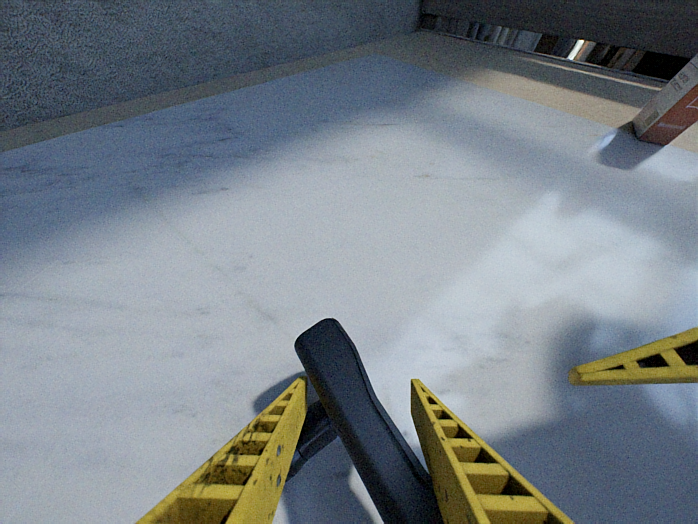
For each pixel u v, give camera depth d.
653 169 0.277
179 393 0.142
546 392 0.141
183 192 0.257
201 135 0.334
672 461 0.121
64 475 0.120
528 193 0.252
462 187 0.259
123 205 0.245
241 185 0.264
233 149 0.311
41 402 0.139
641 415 0.133
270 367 0.150
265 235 0.218
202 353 0.155
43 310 0.175
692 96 0.269
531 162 0.287
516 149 0.306
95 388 0.144
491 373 0.147
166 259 0.202
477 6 0.633
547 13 0.544
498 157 0.295
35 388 0.144
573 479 0.118
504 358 0.152
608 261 0.198
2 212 0.240
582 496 0.114
